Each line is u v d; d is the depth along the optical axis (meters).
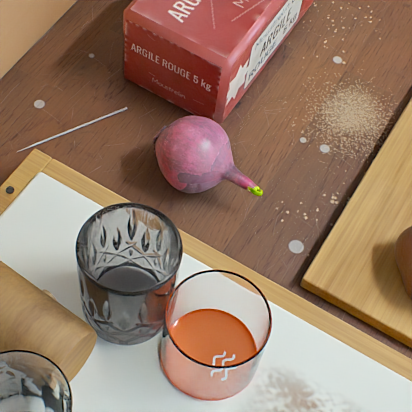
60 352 0.649
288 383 0.717
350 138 0.913
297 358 0.730
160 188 0.858
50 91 0.907
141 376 0.709
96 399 0.695
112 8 0.976
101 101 0.907
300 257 0.833
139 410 0.694
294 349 0.734
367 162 0.899
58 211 0.781
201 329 0.733
